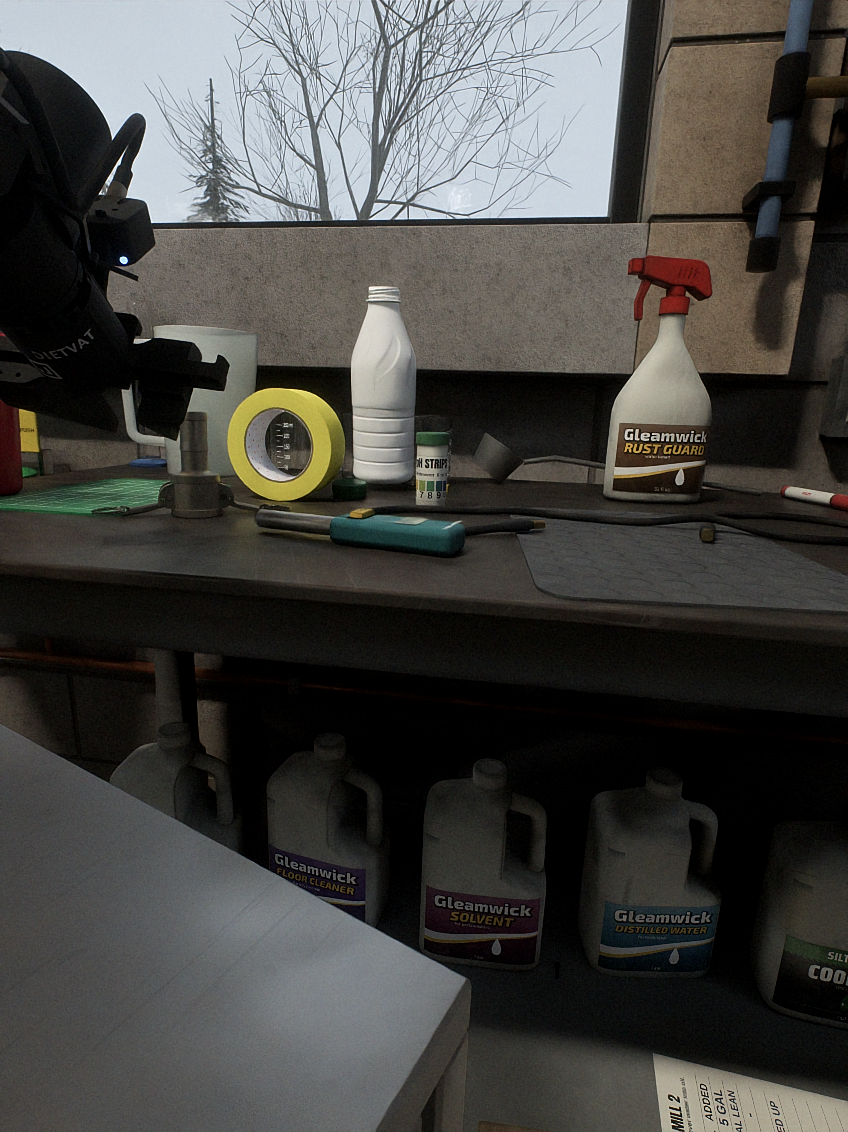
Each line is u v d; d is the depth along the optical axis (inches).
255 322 37.80
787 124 29.12
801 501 32.66
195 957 6.46
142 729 50.91
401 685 46.03
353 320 36.81
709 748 43.23
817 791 42.70
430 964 6.47
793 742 40.76
